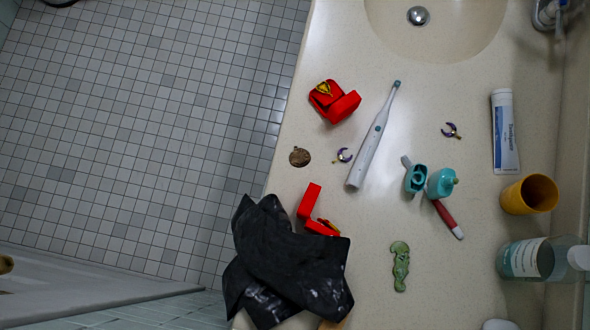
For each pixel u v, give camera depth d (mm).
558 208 801
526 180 785
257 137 1723
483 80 884
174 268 1598
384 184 829
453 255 800
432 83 880
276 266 740
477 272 794
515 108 871
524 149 851
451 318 774
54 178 1667
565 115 847
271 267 745
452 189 757
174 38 1817
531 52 901
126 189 1663
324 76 878
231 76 1783
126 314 721
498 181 835
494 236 810
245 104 1754
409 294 782
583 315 689
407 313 775
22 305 552
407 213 817
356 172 804
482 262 798
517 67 892
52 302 617
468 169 839
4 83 1753
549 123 865
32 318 525
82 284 1039
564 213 780
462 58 1011
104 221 1633
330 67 883
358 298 779
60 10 1835
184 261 1605
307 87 872
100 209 1643
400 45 1060
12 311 508
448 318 774
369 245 801
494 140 842
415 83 879
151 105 1745
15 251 1485
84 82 1761
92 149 1697
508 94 836
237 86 1772
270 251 744
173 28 1828
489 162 843
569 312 706
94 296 758
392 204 820
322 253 743
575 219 744
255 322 743
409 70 885
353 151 843
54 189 1657
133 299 859
